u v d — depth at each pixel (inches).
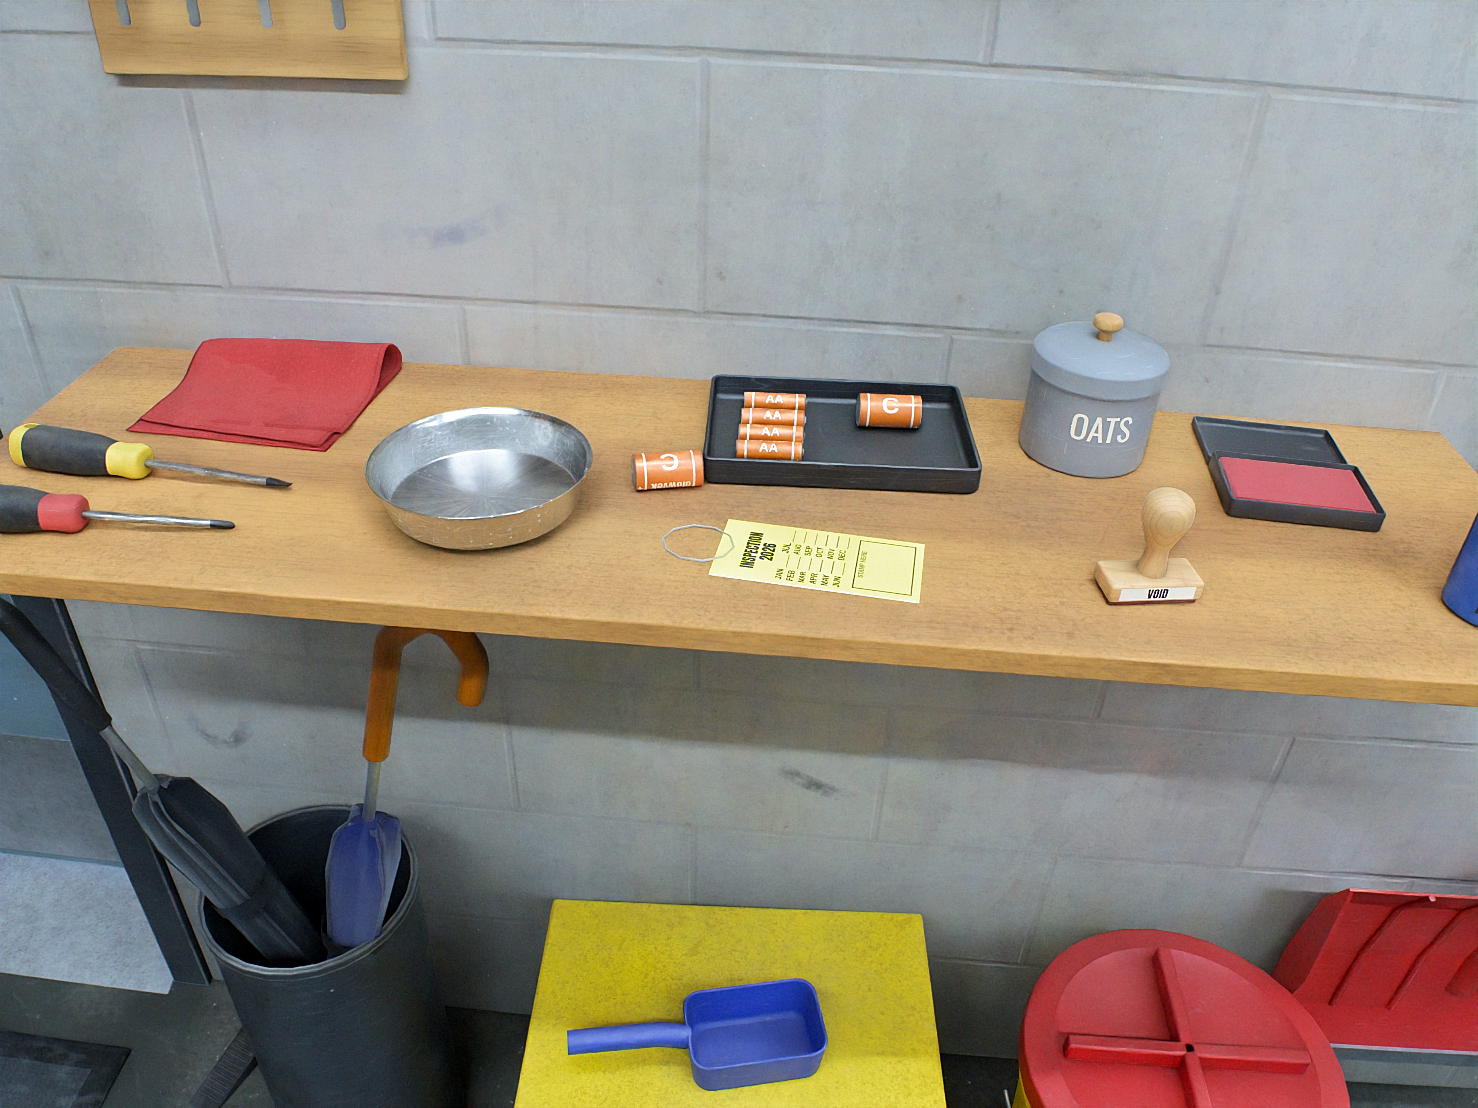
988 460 33.65
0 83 33.82
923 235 34.30
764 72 32.01
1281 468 32.72
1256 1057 42.01
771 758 47.32
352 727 48.44
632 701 46.16
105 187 35.52
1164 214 33.28
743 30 31.41
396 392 36.21
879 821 48.93
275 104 33.62
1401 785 45.32
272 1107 54.72
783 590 27.91
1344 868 48.32
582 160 33.88
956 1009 56.22
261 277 36.89
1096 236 33.84
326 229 35.77
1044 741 45.52
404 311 37.18
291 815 47.10
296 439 33.09
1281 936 51.17
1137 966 46.44
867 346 36.52
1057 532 30.48
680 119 32.95
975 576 28.65
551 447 31.77
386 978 43.74
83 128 34.46
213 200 35.50
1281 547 30.21
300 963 46.90
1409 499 32.58
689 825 50.09
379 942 42.25
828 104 32.36
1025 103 31.86
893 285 35.29
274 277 36.86
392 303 37.05
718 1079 40.33
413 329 37.53
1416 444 35.49
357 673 46.61
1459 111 30.81
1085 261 34.31
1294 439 35.20
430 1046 48.45
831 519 30.67
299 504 30.52
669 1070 41.73
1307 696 43.10
